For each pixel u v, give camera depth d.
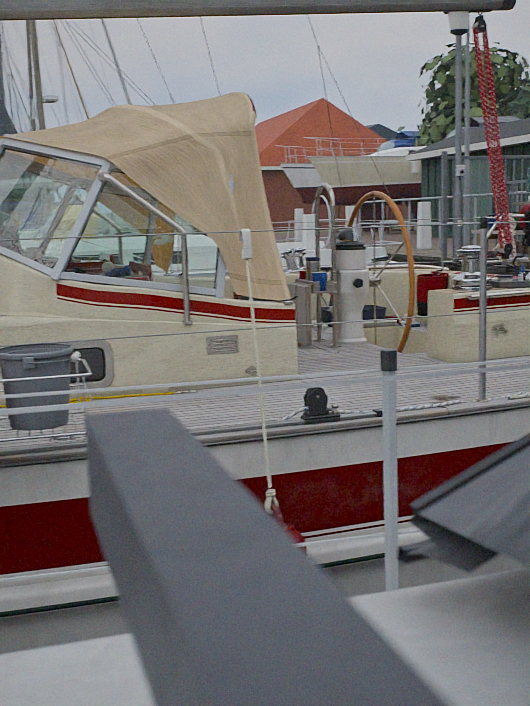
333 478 2.877
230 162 3.590
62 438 2.817
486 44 4.743
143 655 0.339
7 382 2.381
